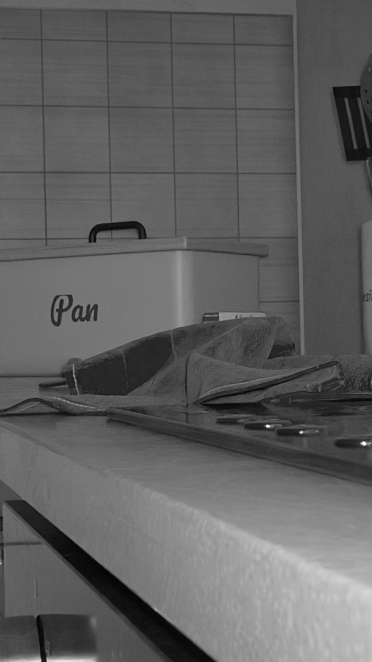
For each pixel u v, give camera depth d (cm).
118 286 175.0
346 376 79.7
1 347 184.9
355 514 29.6
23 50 213.9
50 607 53.9
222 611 28.5
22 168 213.7
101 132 216.5
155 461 44.4
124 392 89.2
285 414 59.7
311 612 23.0
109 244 175.0
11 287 183.8
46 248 180.1
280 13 223.9
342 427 49.7
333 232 209.5
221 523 28.9
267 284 222.2
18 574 64.2
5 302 184.4
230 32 221.3
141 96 218.0
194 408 67.4
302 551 24.5
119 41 217.3
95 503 43.3
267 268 222.2
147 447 50.6
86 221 215.8
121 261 174.7
